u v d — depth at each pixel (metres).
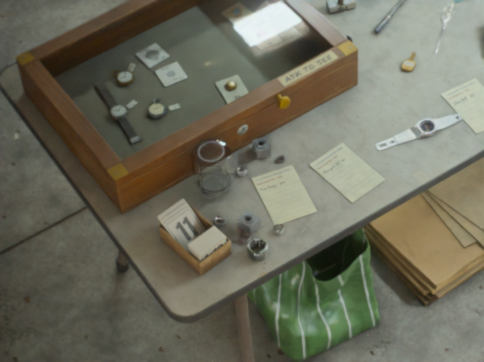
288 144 2.774
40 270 3.514
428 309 3.409
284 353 3.341
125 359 3.342
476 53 2.918
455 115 2.806
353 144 2.769
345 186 2.700
